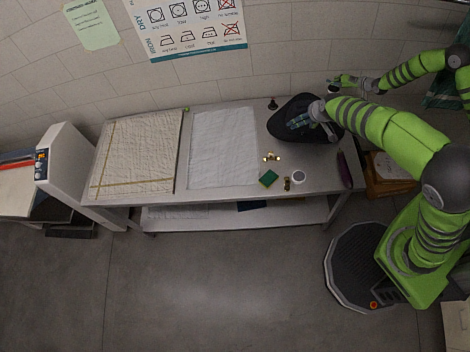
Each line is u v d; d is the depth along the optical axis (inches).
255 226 67.45
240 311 64.63
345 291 54.55
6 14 30.91
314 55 45.98
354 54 45.11
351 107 19.17
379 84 36.11
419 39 39.95
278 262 70.07
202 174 47.82
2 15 30.80
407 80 31.45
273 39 42.99
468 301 42.08
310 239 72.00
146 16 37.32
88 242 80.19
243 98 56.95
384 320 57.34
